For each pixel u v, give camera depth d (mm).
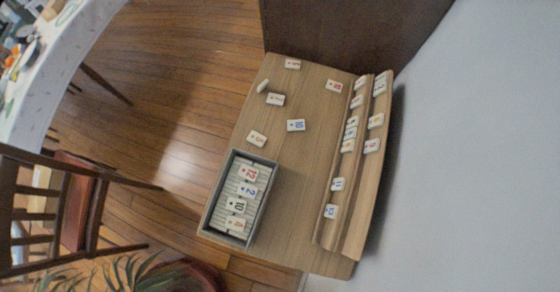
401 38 387
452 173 225
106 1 629
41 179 467
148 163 1103
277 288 946
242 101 1200
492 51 164
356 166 414
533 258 74
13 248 473
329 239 391
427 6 284
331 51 511
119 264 943
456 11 242
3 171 198
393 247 313
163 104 1200
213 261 976
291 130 488
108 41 1390
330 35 458
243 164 433
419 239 252
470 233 162
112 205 1033
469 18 207
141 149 1125
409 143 371
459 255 166
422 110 345
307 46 521
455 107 243
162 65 1283
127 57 1319
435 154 275
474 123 198
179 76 1252
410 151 359
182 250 985
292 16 434
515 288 79
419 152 325
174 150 1124
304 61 548
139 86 1240
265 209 449
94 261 932
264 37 533
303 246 430
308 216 446
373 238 401
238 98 1205
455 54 251
